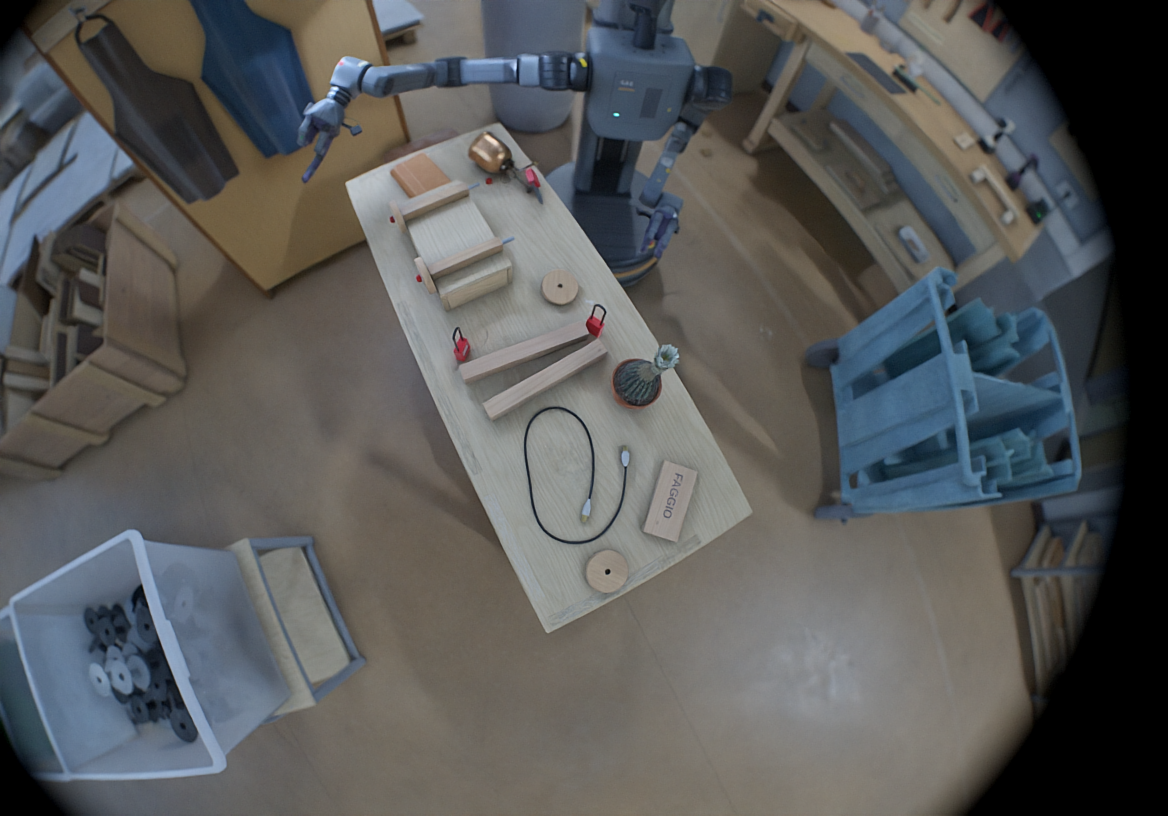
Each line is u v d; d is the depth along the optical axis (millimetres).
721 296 1797
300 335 1790
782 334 1738
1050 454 1462
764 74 2142
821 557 1445
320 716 1312
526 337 930
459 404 889
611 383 826
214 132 978
